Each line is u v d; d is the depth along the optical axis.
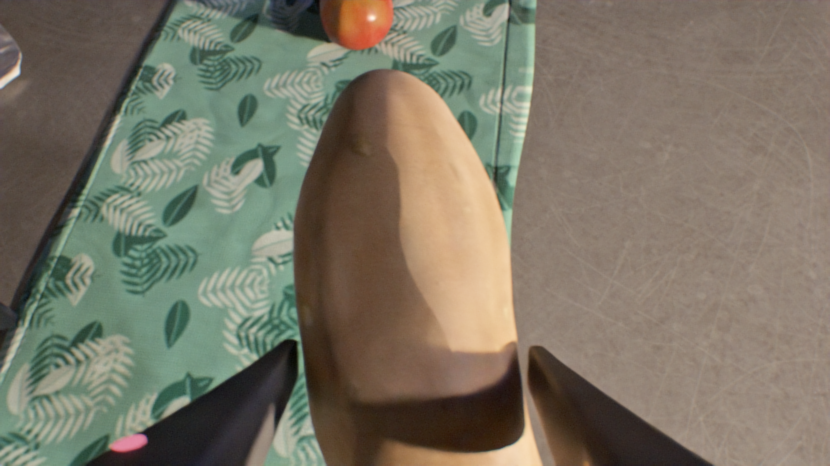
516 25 0.389
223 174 0.350
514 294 0.304
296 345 0.130
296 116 0.366
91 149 0.366
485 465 0.107
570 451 0.095
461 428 0.105
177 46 0.401
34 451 0.282
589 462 0.084
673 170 0.331
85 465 0.075
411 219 0.112
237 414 0.091
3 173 0.362
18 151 0.369
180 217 0.338
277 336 0.301
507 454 0.109
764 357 0.281
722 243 0.309
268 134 0.361
